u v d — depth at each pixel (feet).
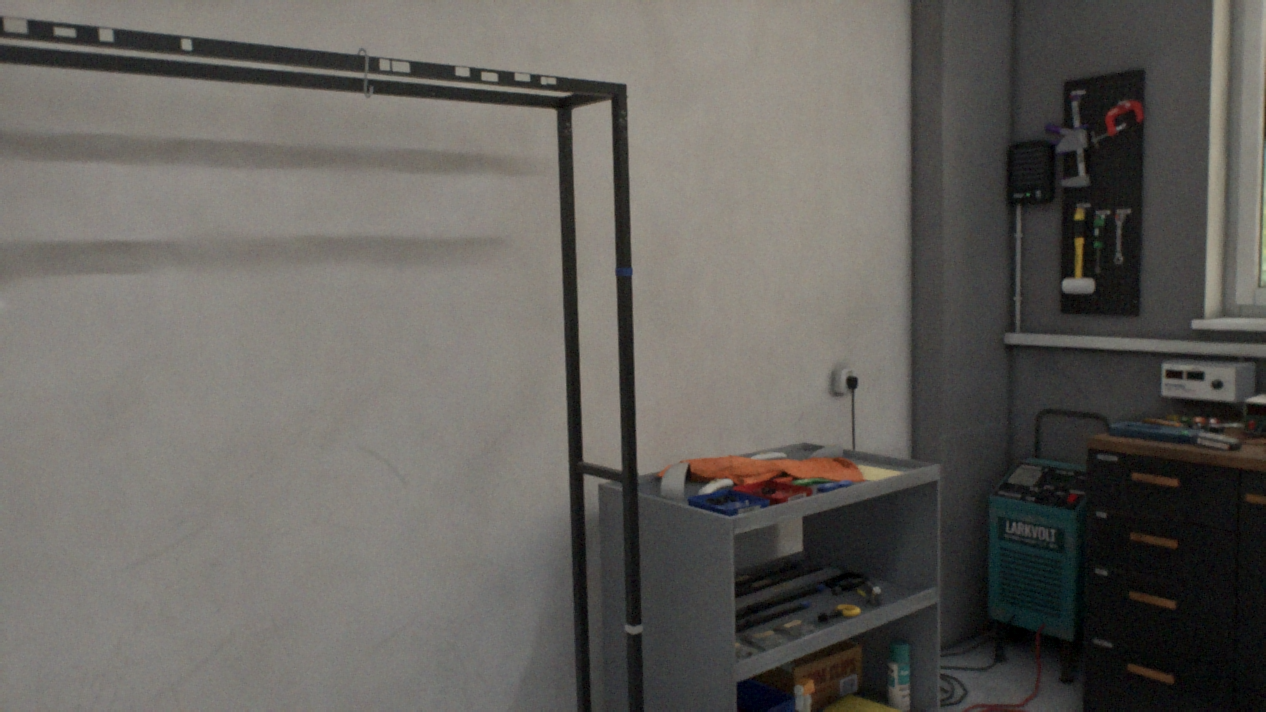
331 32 7.825
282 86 7.039
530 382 9.172
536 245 9.126
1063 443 12.888
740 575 10.657
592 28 9.375
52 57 6.088
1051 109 12.649
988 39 12.622
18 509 6.686
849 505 10.724
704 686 8.467
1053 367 12.909
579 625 8.872
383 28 8.090
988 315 12.984
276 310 7.683
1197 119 11.328
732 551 8.092
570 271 8.578
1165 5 11.494
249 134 7.481
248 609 7.682
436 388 8.576
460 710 8.911
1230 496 9.497
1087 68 12.252
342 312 8.013
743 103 10.653
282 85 7.000
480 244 8.763
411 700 8.600
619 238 7.976
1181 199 11.531
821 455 10.466
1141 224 11.903
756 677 10.488
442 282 8.553
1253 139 11.312
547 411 9.308
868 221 12.071
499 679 9.149
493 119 8.771
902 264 12.537
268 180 7.588
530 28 8.953
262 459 7.682
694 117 10.232
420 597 8.597
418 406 8.480
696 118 10.250
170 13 7.093
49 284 6.723
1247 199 11.409
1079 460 12.739
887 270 12.355
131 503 7.120
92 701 7.036
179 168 7.190
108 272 6.942
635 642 8.283
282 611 7.849
